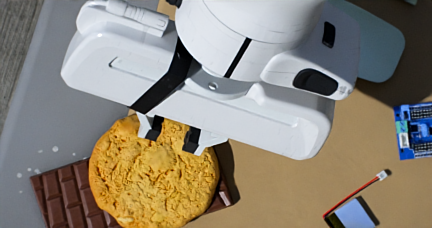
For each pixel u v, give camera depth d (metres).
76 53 0.868
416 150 1.022
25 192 1.022
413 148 1.015
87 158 1.022
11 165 1.023
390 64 1.016
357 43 0.856
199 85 0.859
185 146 0.956
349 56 0.843
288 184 1.024
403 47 1.015
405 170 1.026
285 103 0.866
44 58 1.028
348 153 1.027
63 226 1.013
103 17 0.852
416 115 1.023
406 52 1.032
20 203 1.021
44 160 1.023
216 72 0.822
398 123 1.017
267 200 1.024
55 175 1.015
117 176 1.005
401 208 1.025
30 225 1.020
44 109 1.025
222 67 0.816
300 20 0.785
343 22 0.857
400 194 1.026
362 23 1.018
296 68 0.820
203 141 0.946
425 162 1.027
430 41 1.033
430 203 1.025
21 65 1.768
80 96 1.026
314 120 0.877
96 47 0.857
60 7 1.030
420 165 1.027
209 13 0.791
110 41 0.851
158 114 0.911
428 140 1.025
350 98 1.029
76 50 0.867
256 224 1.022
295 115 0.873
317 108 0.873
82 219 1.013
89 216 1.015
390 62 1.016
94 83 0.891
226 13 0.783
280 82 0.832
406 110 1.021
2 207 1.021
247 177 1.025
